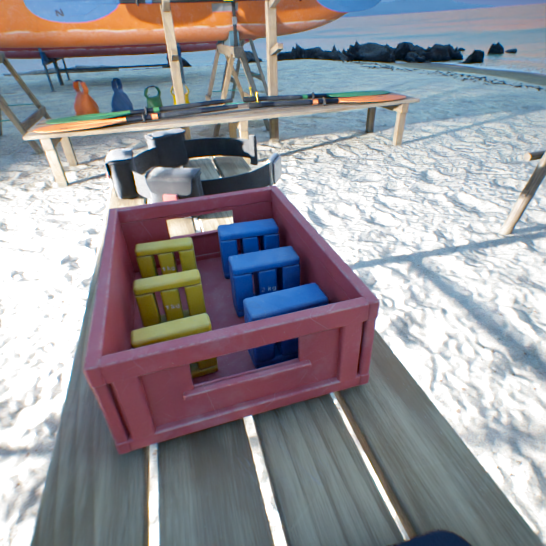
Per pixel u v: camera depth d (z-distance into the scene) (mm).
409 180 2103
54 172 2173
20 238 1686
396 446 338
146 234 538
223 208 551
